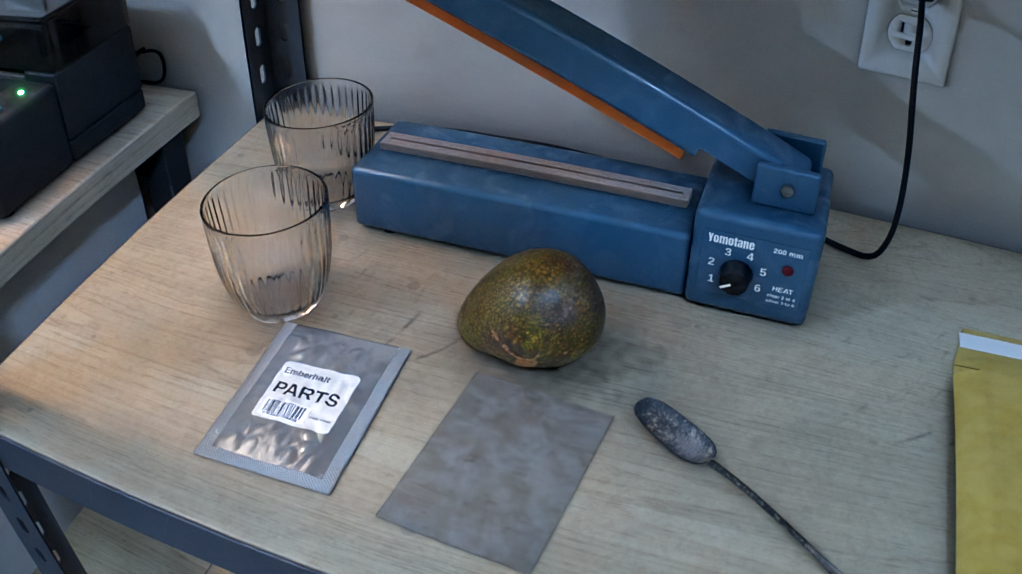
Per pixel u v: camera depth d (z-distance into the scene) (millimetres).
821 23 655
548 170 655
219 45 869
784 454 528
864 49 649
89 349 599
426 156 680
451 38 778
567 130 794
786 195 571
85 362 589
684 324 620
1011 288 648
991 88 630
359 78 836
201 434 541
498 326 549
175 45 889
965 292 645
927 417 547
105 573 1269
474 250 685
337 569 468
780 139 595
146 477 513
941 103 654
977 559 440
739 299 612
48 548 617
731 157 583
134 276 663
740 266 589
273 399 561
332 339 605
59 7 913
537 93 782
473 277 660
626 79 577
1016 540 445
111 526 1340
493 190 646
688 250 612
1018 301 636
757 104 715
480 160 666
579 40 575
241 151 803
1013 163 657
